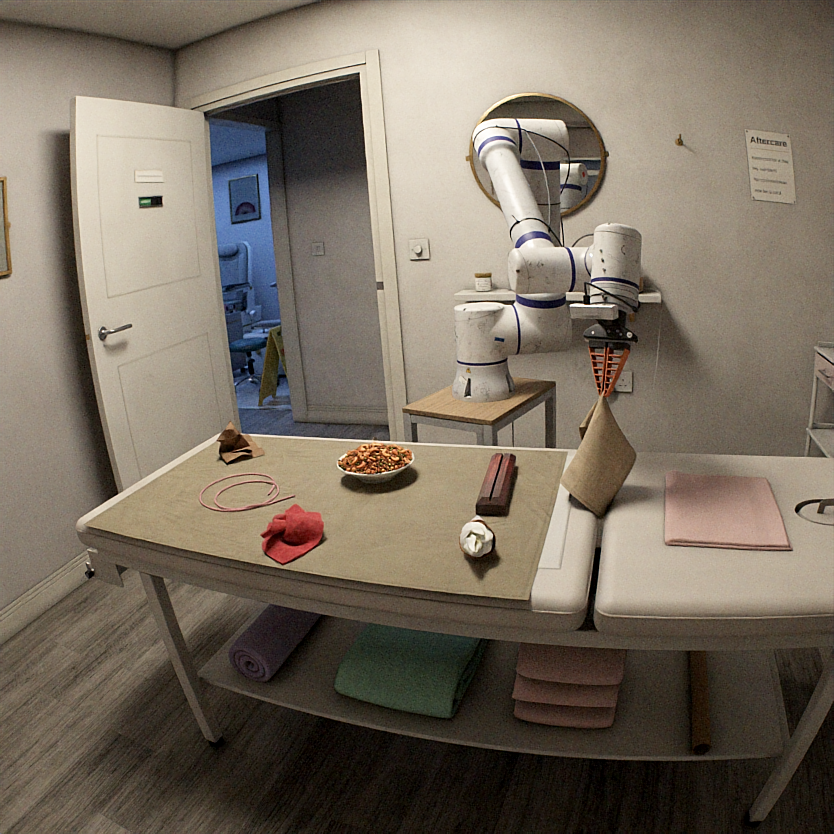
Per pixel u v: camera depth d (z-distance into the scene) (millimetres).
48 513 2071
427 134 2264
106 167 1978
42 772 1181
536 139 1485
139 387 2325
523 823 1104
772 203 1879
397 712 1222
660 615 802
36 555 1992
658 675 1221
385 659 1279
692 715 1041
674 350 2226
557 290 1218
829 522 923
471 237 2358
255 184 6845
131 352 2264
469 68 2106
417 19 2085
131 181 2138
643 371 2299
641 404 2344
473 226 2340
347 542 1079
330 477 1376
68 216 2065
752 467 1207
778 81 1676
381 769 1322
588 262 1154
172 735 1420
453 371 2574
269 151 3624
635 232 1068
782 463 1204
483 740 1114
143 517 1216
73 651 1763
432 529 1105
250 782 1269
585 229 2195
